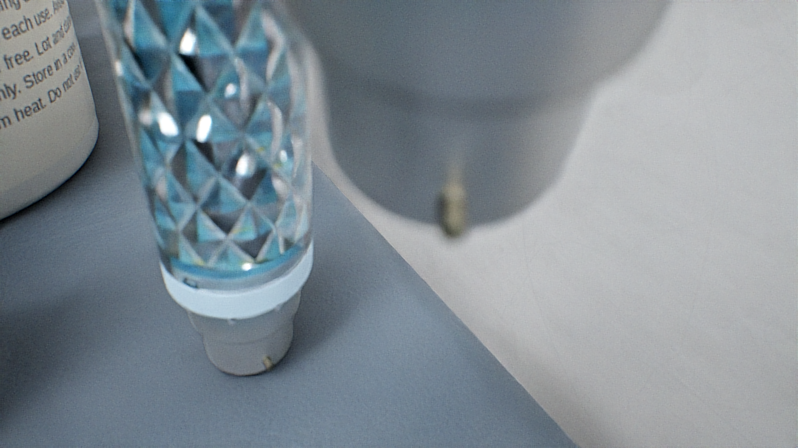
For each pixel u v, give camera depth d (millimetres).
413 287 147
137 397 108
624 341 151
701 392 135
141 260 139
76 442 99
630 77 127
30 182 146
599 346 160
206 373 115
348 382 118
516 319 190
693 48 113
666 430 148
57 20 147
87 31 259
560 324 172
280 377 116
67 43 154
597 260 151
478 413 116
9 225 143
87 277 132
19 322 119
